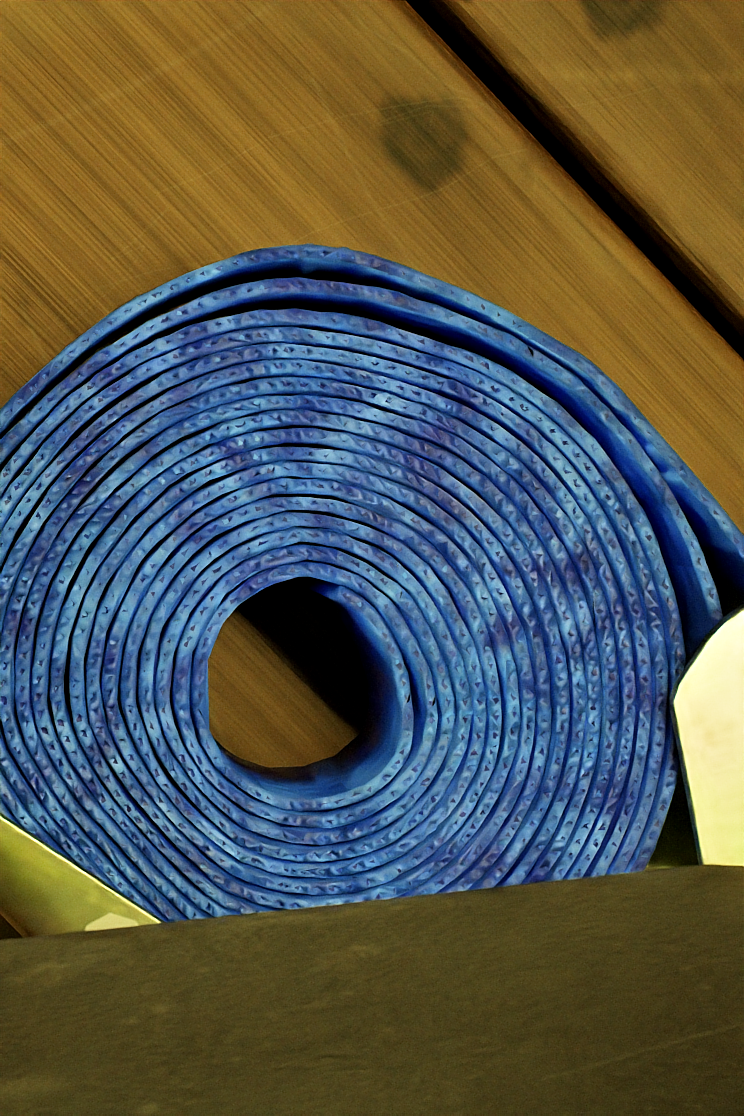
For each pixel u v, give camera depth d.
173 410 0.234
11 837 0.229
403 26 0.256
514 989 0.081
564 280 0.259
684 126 0.257
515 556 0.236
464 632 0.236
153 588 0.235
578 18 0.255
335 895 0.237
